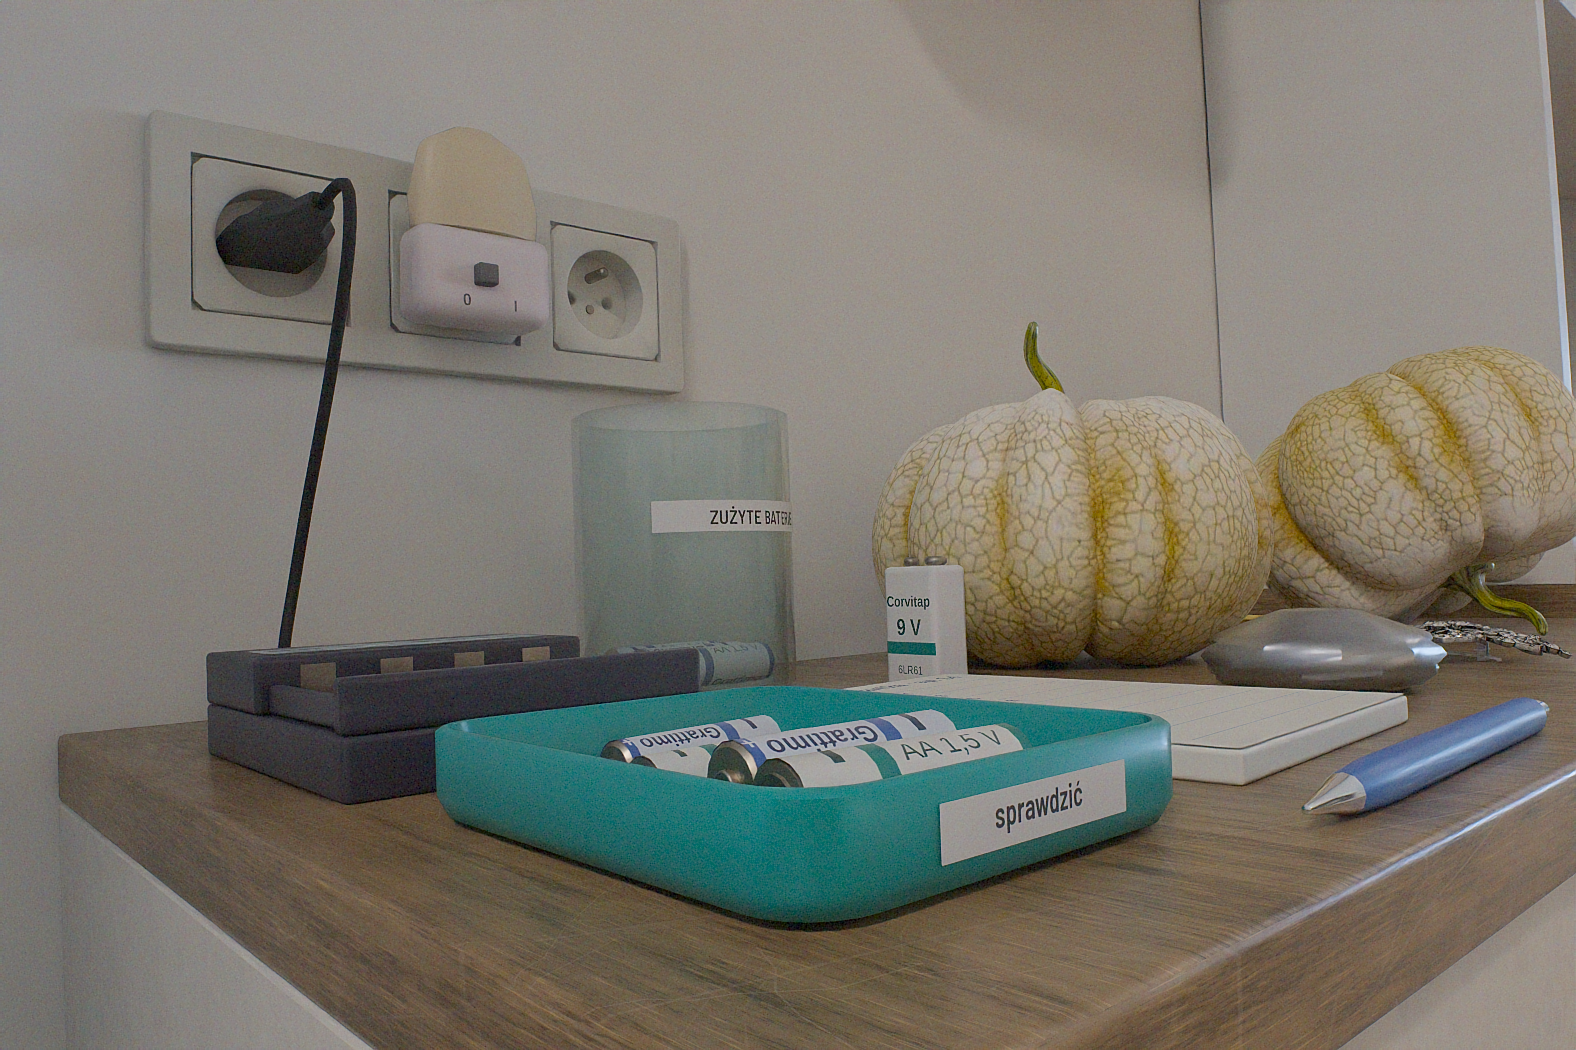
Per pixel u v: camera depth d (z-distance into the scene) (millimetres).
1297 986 140
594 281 507
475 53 472
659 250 519
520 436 478
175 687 387
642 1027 111
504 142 479
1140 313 803
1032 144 728
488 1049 131
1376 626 352
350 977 164
